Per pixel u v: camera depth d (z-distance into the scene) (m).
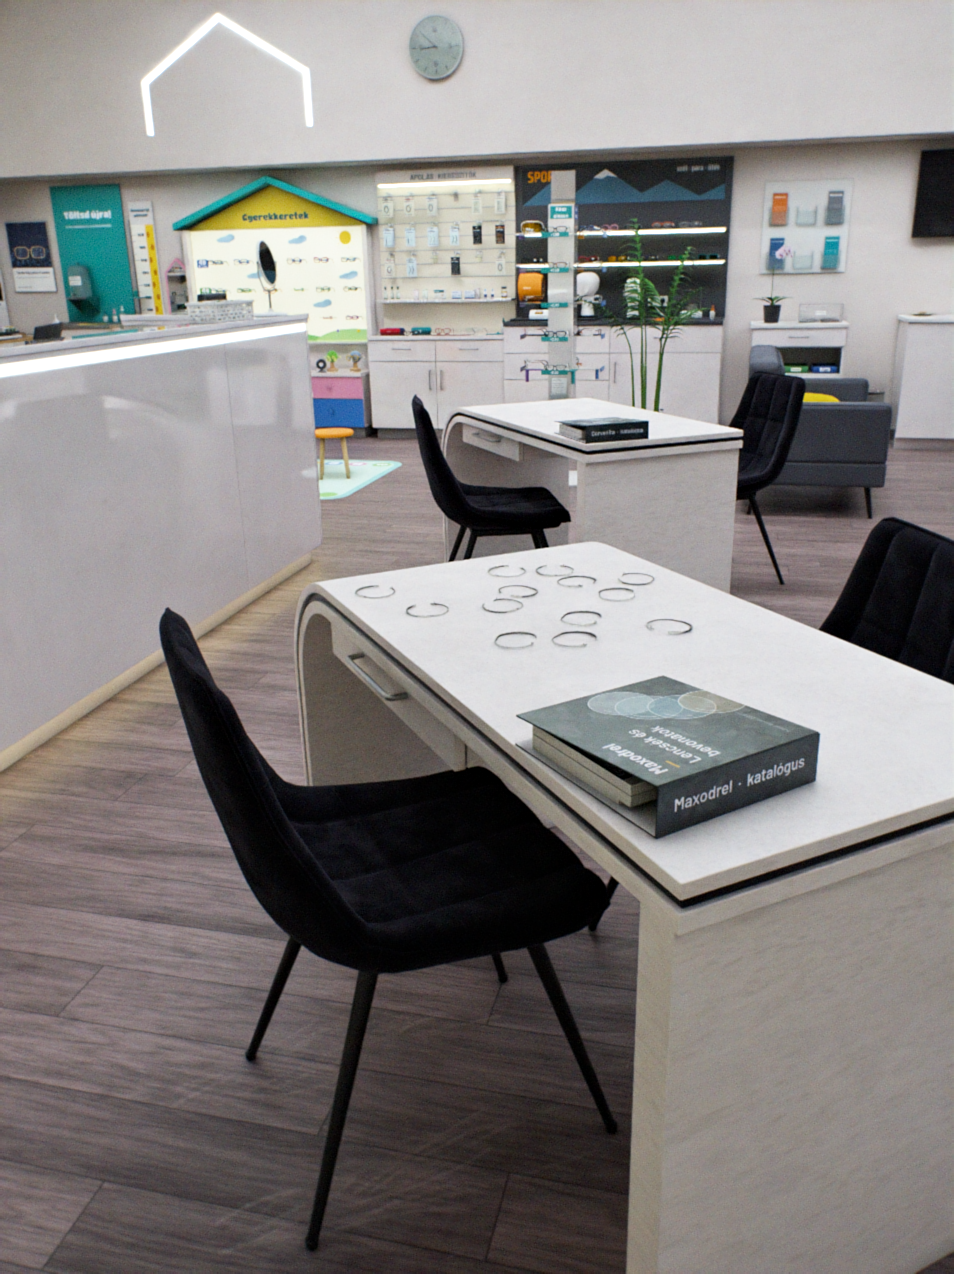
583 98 7.142
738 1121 1.110
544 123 7.255
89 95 7.969
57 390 2.886
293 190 8.069
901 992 1.173
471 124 7.373
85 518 3.047
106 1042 1.834
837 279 7.496
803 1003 1.098
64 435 2.928
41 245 8.891
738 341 7.801
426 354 7.986
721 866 0.969
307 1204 1.508
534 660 1.486
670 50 6.917
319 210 8.191
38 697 2.891
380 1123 1.648
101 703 3.286
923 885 1.130
